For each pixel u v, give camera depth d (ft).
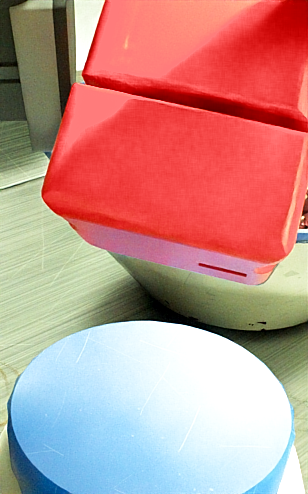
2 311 1.323
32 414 0.654
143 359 0.731
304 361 1.249
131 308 1.355
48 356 0.725
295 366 1.236
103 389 0.690
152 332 0.769
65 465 0.605
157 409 0.671
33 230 1.575
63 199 0.296
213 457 0.622
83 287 1.404
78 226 0.322
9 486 0.668
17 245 1.519
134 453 0.622
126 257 1.156
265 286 1.075
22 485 0.632
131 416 0.661
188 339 0.763
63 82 0.315
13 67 0.324
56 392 0.682
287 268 1.042
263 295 1.102
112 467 0.606
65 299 1.367
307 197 1.517
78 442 0.629
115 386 0.695
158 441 0.636
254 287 1.080
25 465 0.608
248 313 1.194
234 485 0.595
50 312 1.330
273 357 1.255
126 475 0.600
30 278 1.419
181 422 0.658
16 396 0.672
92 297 1.378
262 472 0.608
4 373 1.180
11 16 0.271
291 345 1.285
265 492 0.607
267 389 0.701
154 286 1.227
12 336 1.264
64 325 1.300
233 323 1.261
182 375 0.714
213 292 1.125
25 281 1.409
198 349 0.749
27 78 0.311
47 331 1.282
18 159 1.716
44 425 0.644
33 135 0.355
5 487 0.668
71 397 0.678
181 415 0.666
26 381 0.691
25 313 1.323
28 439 0.627
